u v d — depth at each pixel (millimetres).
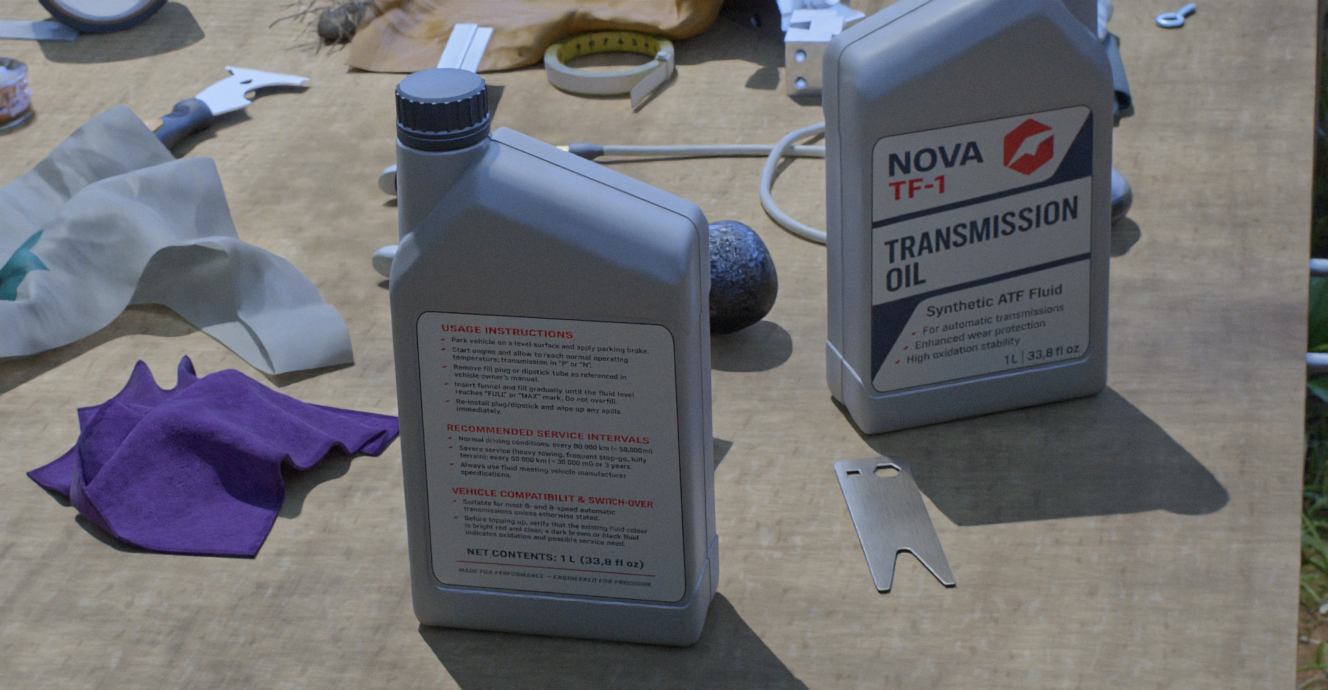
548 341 1386
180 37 2199
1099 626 1439
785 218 1847
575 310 1375
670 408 1386
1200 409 1620
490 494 1429
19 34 2218
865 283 1574
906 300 1582
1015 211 1577
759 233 1847
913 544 1511
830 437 1617
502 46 2109
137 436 1603
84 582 1530
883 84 1530
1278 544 1495
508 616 1455
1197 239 1803
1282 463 1564
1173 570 1479
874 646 1435
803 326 1733
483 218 1366
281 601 1503
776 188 1904
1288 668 1398
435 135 1365
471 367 1402
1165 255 1787
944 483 1567
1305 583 3147
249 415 1627
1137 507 1534
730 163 1942
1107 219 1593
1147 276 1764
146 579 1529
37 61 2173
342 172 1964
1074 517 1529
